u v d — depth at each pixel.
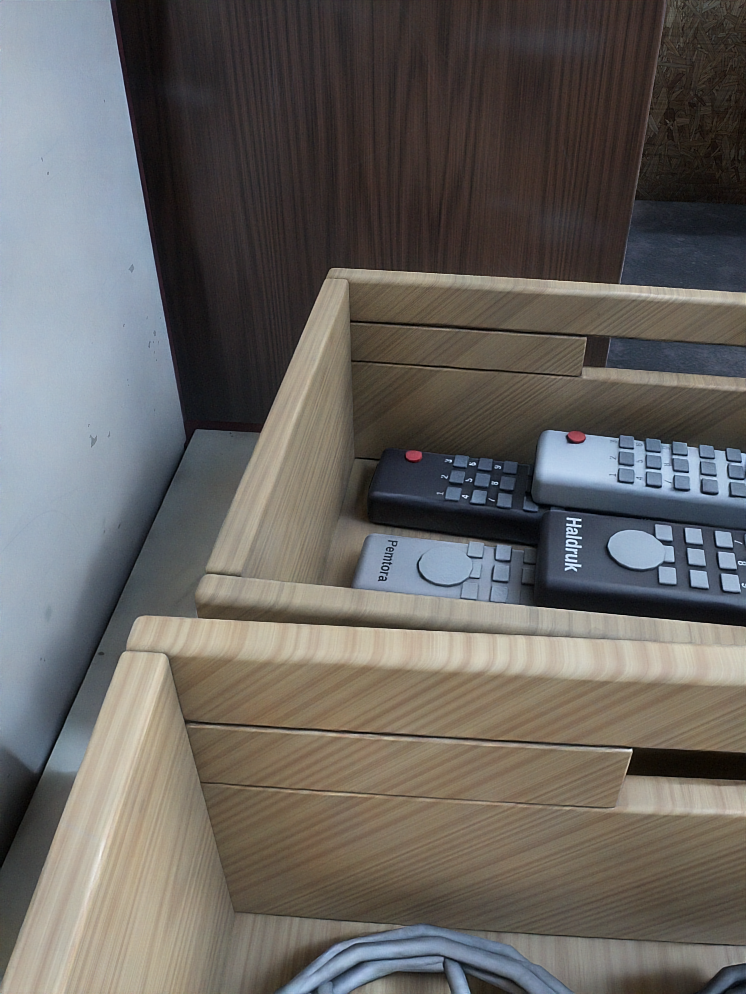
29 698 0.350
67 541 0.377
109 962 0.175
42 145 0.331
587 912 0.278
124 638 0.410
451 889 0.275
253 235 0.483
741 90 1.150
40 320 0.340
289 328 0.518
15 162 0.312
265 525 0.299
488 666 0.206
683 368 0.922
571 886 0.268
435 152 0.443
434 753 0.229
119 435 0.428
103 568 0.418
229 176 0.463
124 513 0.441
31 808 0.344
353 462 0.484
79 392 0.380
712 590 0.356
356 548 0.436
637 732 0.216
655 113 1.183
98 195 0.384
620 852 0.253
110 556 0.426
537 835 0.250
